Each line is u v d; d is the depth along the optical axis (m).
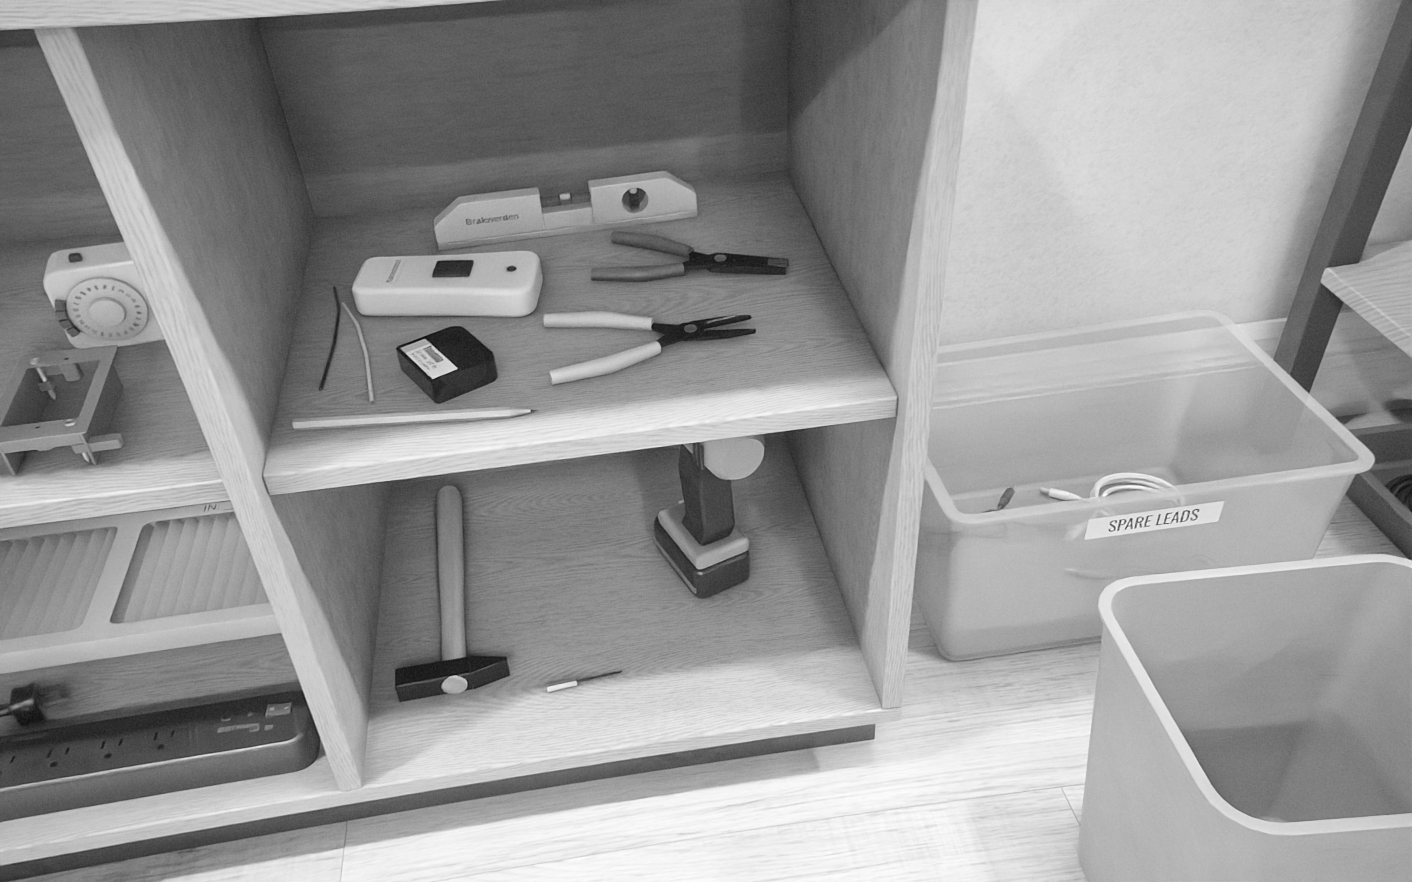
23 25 0.583
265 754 0.979
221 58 0.857
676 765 1.082
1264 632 0.888
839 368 0.860
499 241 1.037
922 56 0.695
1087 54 1.128
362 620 1.056
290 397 0.866
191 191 0.738
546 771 1.002
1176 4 1.112
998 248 1.243
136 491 0.790
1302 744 0.964
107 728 1.001
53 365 0.854
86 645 1.100
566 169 1.095
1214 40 1.139
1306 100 1.192
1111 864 0.910
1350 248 1.226
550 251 1.022
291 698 1.013
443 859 1.026
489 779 0.997
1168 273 1.293
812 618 1.100
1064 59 1.127
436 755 1.001
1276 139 1.213
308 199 1.074
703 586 1.113
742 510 1.225
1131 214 1.241
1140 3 1.107
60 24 0.585
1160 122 1.182
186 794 0.988
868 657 1.038
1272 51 1.155
